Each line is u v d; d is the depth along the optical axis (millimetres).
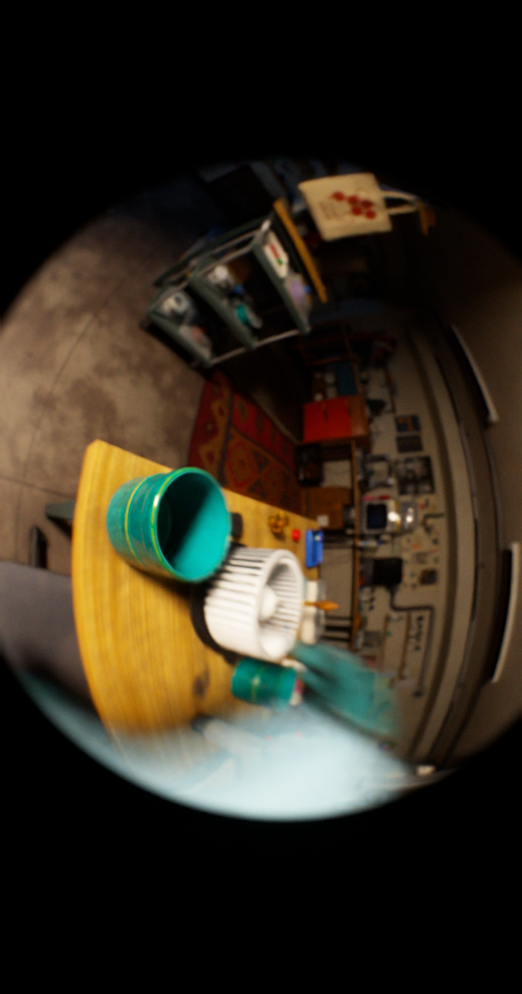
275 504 2328
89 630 158
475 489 2126
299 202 640
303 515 2975
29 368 404
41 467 520
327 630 3037
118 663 175
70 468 644
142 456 997
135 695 175
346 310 3287
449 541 2585
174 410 1198
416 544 2842
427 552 2732
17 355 329
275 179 930
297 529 757
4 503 360
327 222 547
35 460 494
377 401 2854
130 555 190
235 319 986
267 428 2280
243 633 238
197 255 779
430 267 1624
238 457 1787
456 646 1866
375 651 2378
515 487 1287
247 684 336
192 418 1337
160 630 250
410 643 2497
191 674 276
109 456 218
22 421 423
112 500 207
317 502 2936
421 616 2550
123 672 176
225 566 306
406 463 2910
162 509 282
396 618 2573
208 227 1242
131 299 802
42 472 524
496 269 593
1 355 252
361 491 3105
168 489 270
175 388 1198
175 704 226
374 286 2831
